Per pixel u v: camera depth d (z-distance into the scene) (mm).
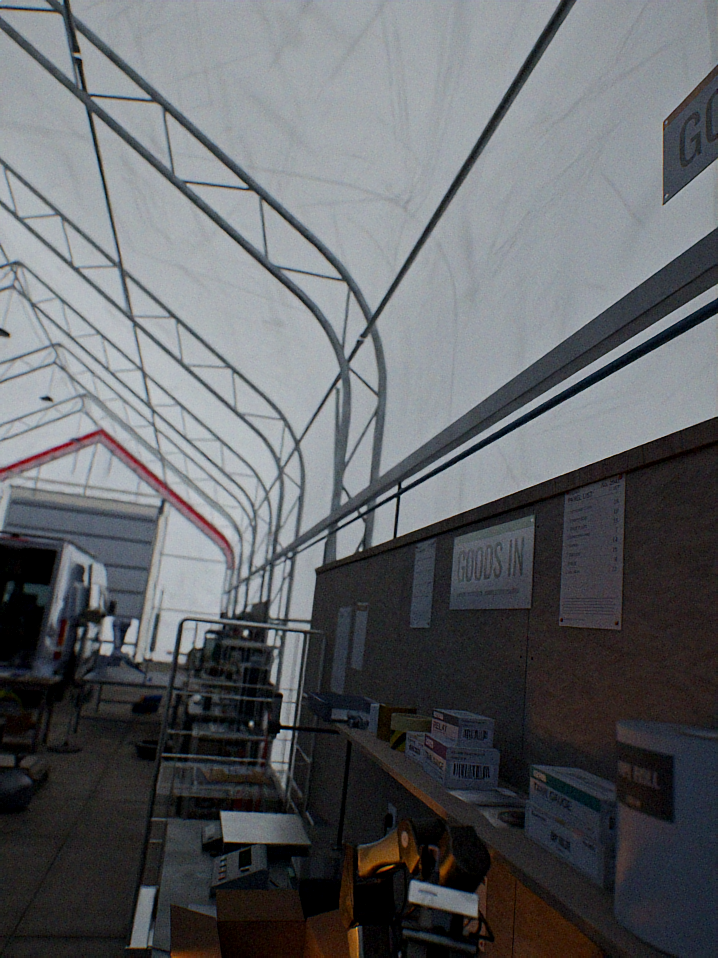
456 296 3625
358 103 3702
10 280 12355
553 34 2315
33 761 6118
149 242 7267
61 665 10562
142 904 3528
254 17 3731
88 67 5315
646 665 1098
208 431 12085
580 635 1298
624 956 693
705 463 1038
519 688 1500
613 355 2054
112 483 22339
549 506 1495
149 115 5255
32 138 7214
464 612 1873
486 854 906
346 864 1166
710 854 690
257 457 11366
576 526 1367
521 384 1874
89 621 8020
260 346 7453
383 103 3574
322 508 6993
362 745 1776
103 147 6233
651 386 1851
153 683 9197
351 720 2061
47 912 3677
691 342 1712
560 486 1438
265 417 8508
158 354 10591
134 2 4316
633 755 772
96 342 12952
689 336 1723
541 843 1024
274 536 8226
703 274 1202
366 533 4620
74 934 3468
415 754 1614
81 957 3251
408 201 3917
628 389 1952
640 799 751
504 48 2783
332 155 4179
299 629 3538
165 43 4428
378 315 4493
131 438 20006
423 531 2302
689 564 1038
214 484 16475
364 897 1130
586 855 912
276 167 4665
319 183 4483
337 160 4183
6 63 6236
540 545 1508
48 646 9611
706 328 1664
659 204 1939
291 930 1528
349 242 4734
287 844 2329
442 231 3707
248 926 1505
